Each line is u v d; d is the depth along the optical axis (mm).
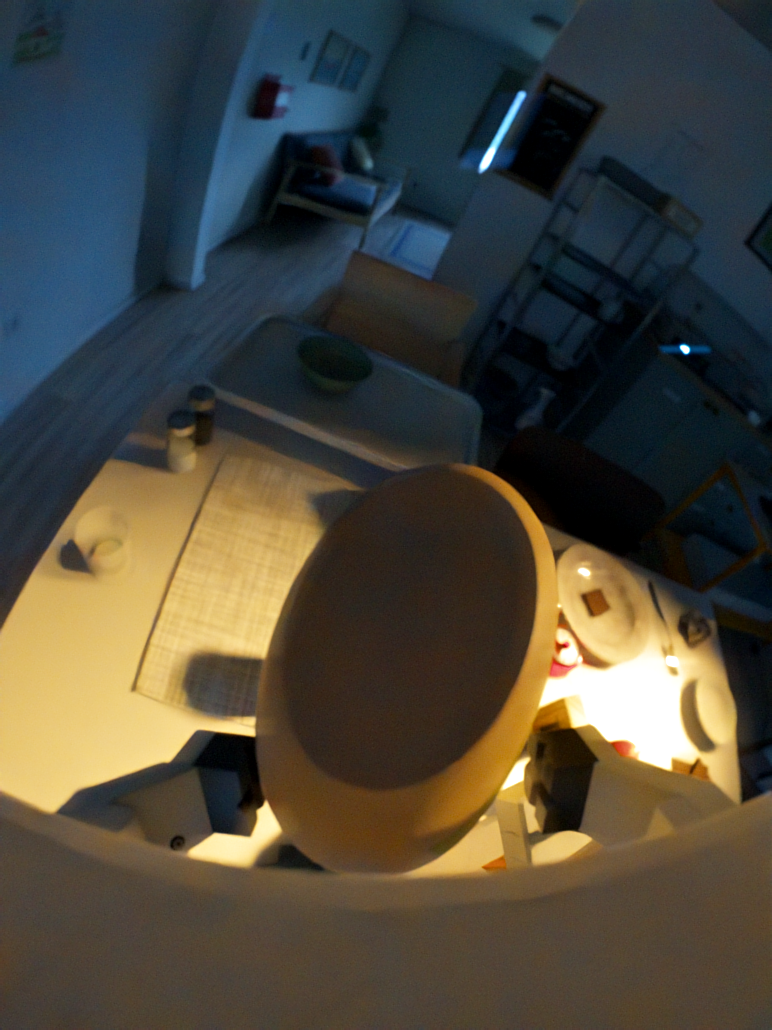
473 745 58
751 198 1169
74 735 323
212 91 1224
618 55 900
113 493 489
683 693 644
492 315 1944
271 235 2804
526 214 1570
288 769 59
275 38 1384
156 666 399
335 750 60
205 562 487
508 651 68
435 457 684
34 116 598
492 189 1514
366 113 3787
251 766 80
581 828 70
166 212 1682
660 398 1577
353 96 3067
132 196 1353
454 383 858
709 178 1188
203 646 432
